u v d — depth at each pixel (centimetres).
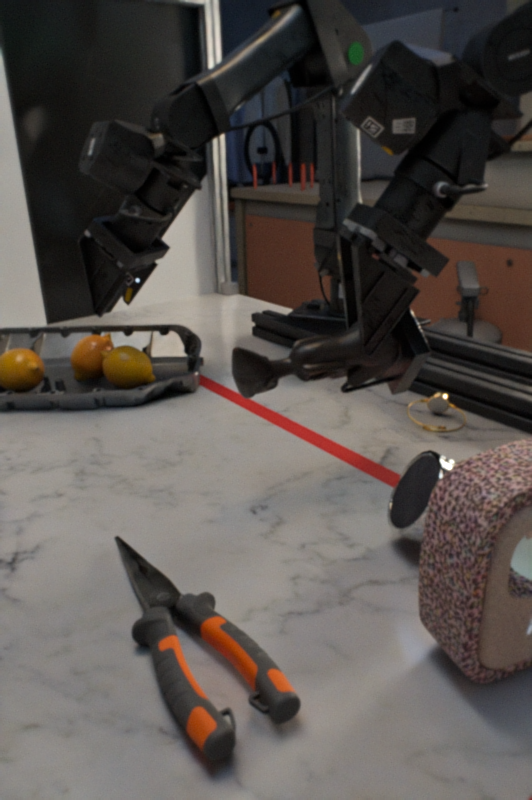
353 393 84.3
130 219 77.3
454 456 67.1
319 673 40.4
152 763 34.9
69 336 99.3
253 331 109.9
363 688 39.2
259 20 522.7
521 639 37.9
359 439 71.5
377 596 47.1
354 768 34.3
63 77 109.6
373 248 52.2
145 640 42.2
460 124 49.9
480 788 33.0
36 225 114.2
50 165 112.7
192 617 42.9
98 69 112.9
